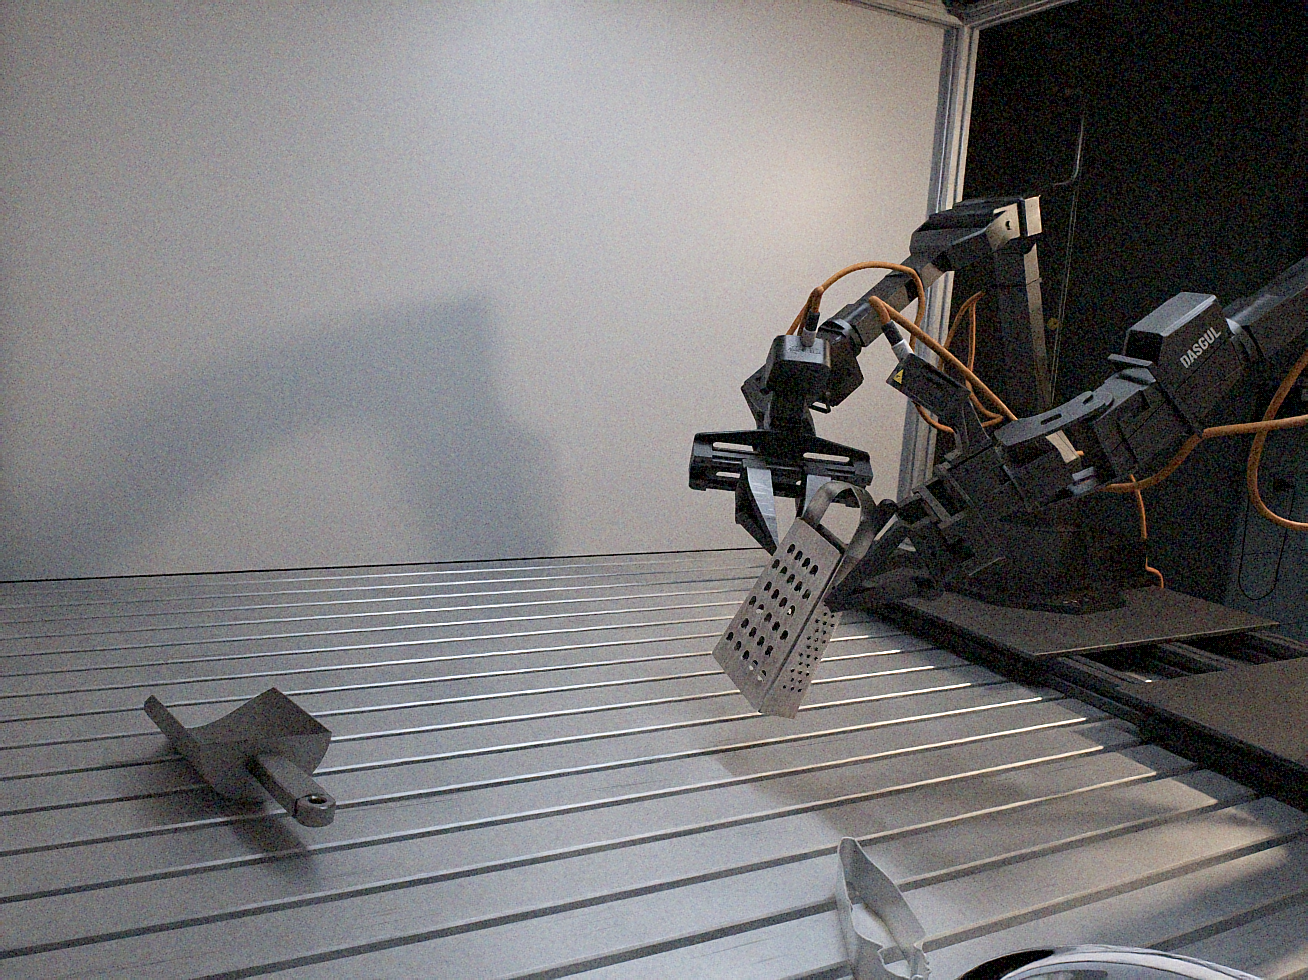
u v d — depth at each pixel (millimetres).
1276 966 510
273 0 1051
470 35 1147
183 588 1055
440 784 656
